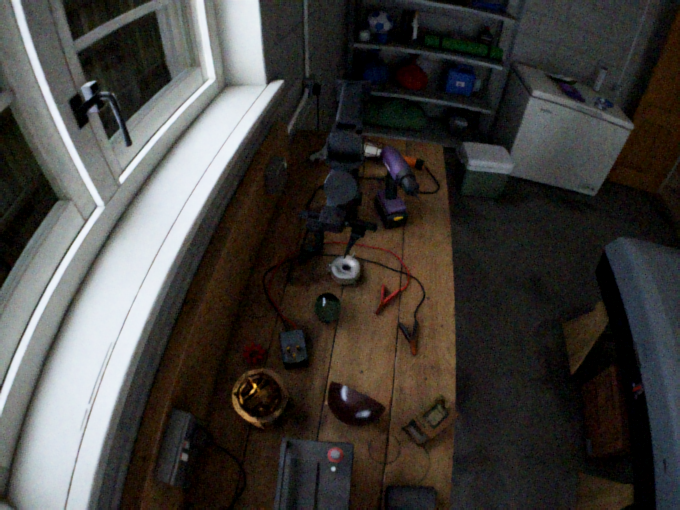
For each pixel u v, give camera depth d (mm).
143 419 527
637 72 2130
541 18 2077
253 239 960
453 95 2577
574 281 2115
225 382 782
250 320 886
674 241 2457
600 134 2166
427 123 2863
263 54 883
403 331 870
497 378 1716
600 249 2312
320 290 948
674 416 827
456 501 1339
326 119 2095
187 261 690
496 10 1939
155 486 485
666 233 2514
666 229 2550
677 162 2521
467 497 1348
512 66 2510
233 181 875
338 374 811
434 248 1050
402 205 1049
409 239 1068
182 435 534
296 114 1228
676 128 2193
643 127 2309
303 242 1033
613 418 1289
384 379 806
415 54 2397
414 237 1073
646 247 1284
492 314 1952
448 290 962
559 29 2102
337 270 947
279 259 1006
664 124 2206
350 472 543
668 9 1506
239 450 687
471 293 2036
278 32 949
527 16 2099
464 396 1660
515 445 1493
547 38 2204
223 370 800
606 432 1306
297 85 1301
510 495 1338
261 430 719
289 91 1212
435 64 2659
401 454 699
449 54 2185
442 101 2496
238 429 717
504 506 1306
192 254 709
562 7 1933
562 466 1401
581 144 2290
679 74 1761
